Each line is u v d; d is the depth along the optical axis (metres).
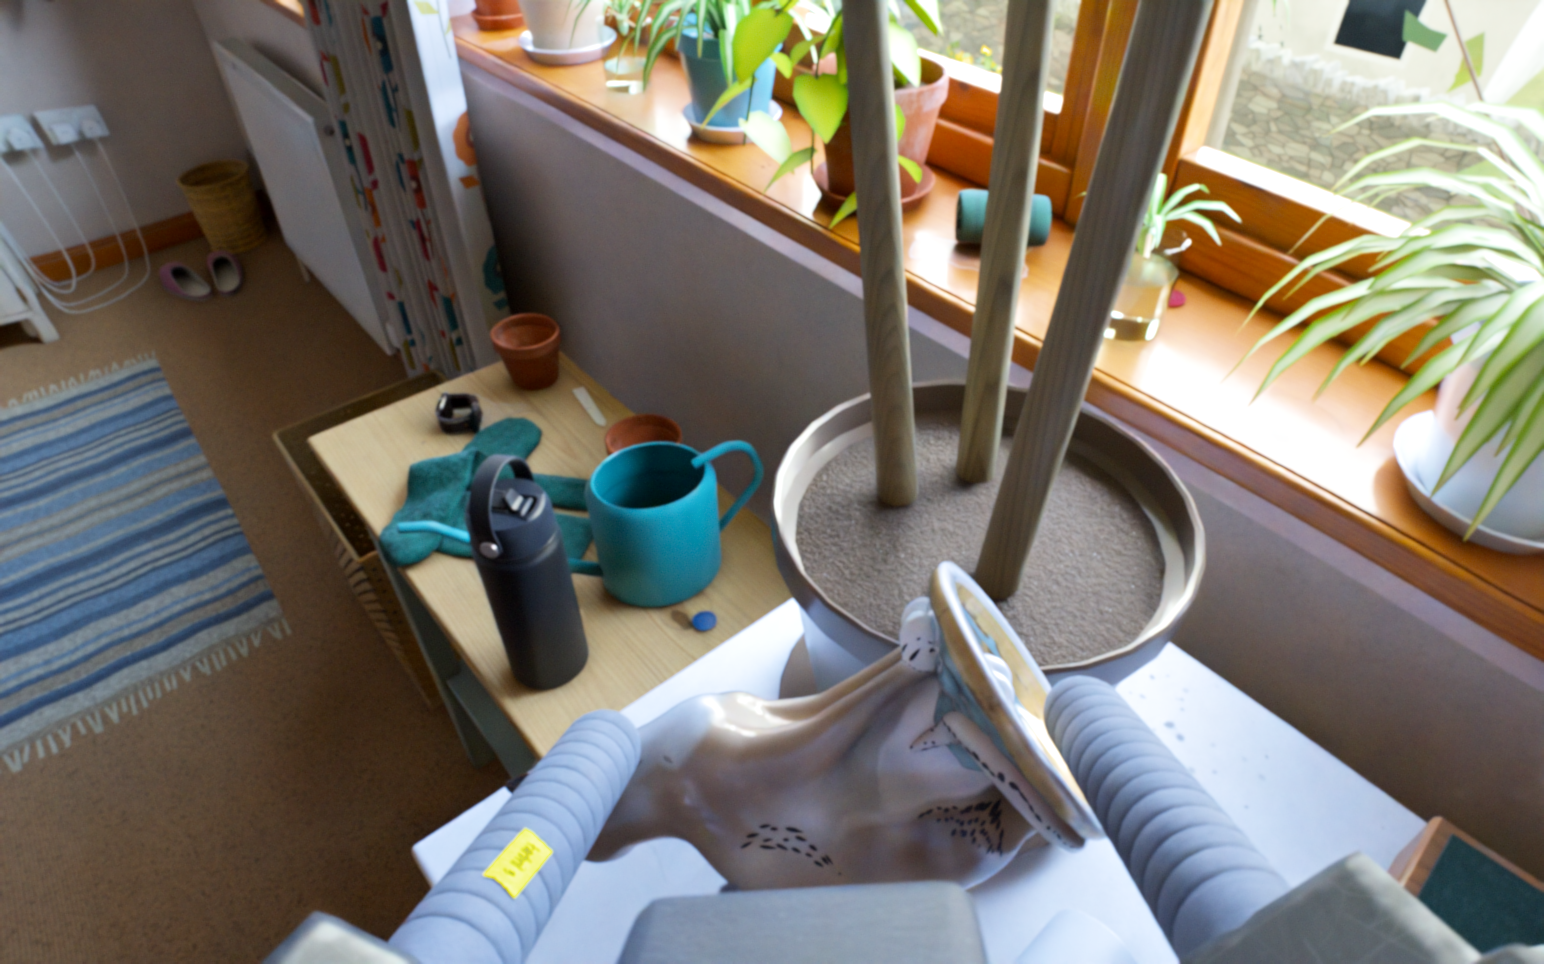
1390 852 0.514
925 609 0.197
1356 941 0.088
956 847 0.185
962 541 0.453
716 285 1.103
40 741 1.630
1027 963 0.431
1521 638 0.539
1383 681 0.642
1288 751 0.565
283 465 2.208
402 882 1.455
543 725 0.823
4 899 1.428
